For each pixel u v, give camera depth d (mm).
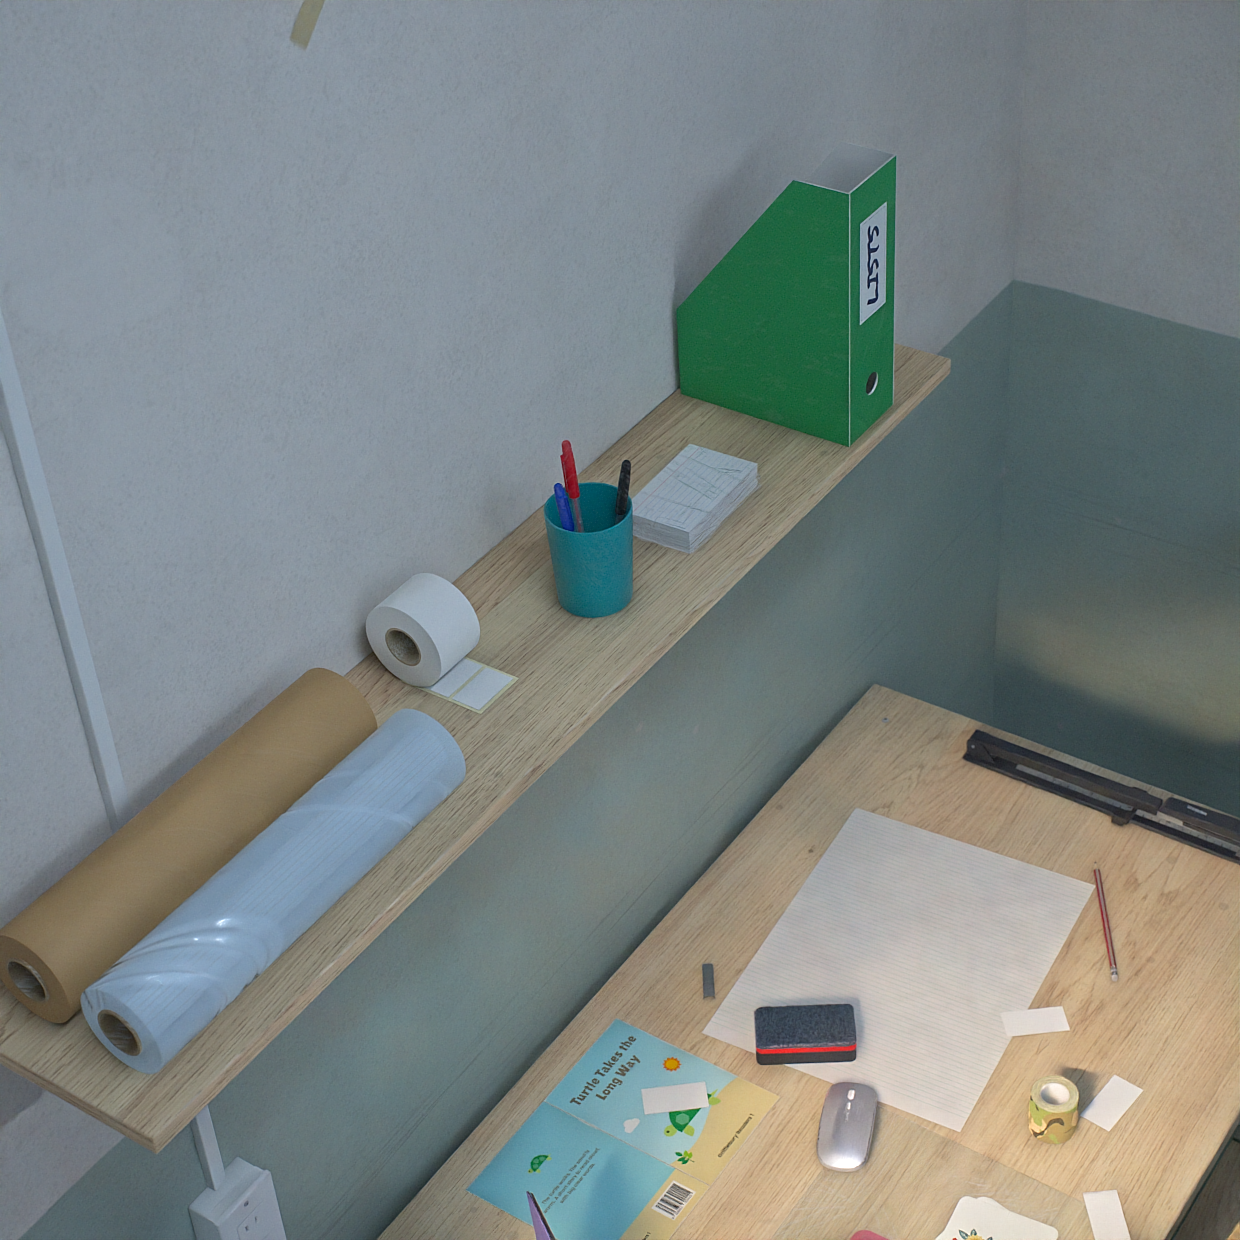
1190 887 2709
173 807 1802
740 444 2304
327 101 1794
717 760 2758
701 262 2355
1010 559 3328
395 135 1877
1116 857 2755
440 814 1900
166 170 1671
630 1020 2597
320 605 1993
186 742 1897
